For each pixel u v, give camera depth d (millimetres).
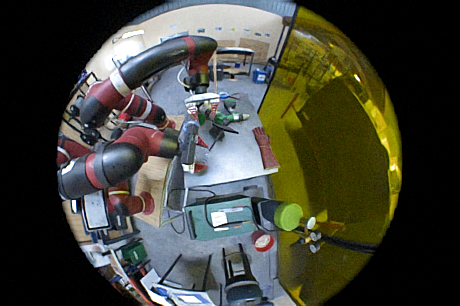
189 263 912
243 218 689
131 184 1223
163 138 241
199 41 126
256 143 693
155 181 646
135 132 158
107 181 83
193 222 653
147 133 202
